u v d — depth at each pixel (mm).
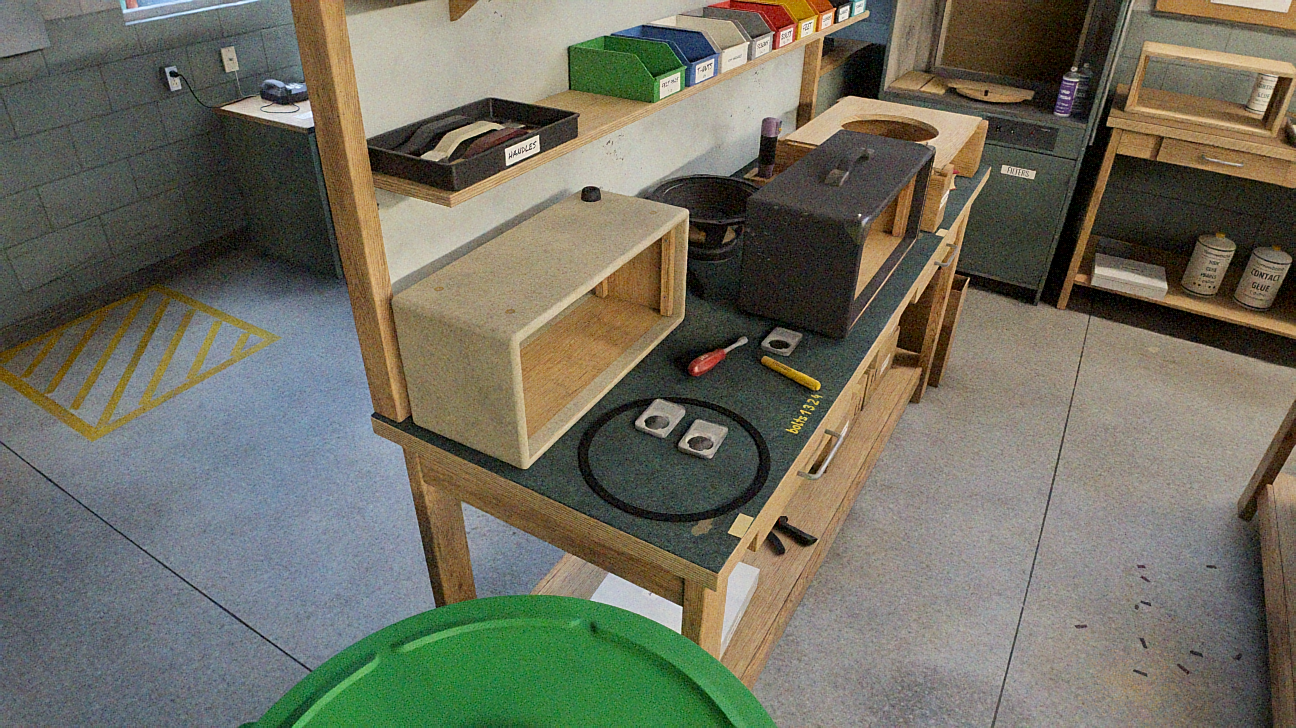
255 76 3807
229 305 3507
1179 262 3652
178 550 2273
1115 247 3675
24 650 1959
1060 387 3040
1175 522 2415
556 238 1389
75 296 3364
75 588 2139
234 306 3500
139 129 3398
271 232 3840
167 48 3395
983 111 3319
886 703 1894
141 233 3547
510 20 1355
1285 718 1675
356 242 1169
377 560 2262
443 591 1607
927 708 1882
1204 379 3099
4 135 2941
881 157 1737
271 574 2207
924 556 2300
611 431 1336
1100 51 3401
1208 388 3045
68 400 2885
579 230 1419
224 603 2116
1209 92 3401
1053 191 3319
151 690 1881
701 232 1893
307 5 990
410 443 1338
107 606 2091
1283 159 2835
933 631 2074
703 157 2179
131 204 3467
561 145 1261
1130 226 3840
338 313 3455
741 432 1338
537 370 1457
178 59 3453
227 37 3620
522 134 1211
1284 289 3440
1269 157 2856
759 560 2073
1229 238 3627
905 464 2648
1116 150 3145
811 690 1925
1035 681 1942
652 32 1698
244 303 3524
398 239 1283
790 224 1496
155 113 3438
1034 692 1915
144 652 1973
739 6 2017
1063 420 2861
